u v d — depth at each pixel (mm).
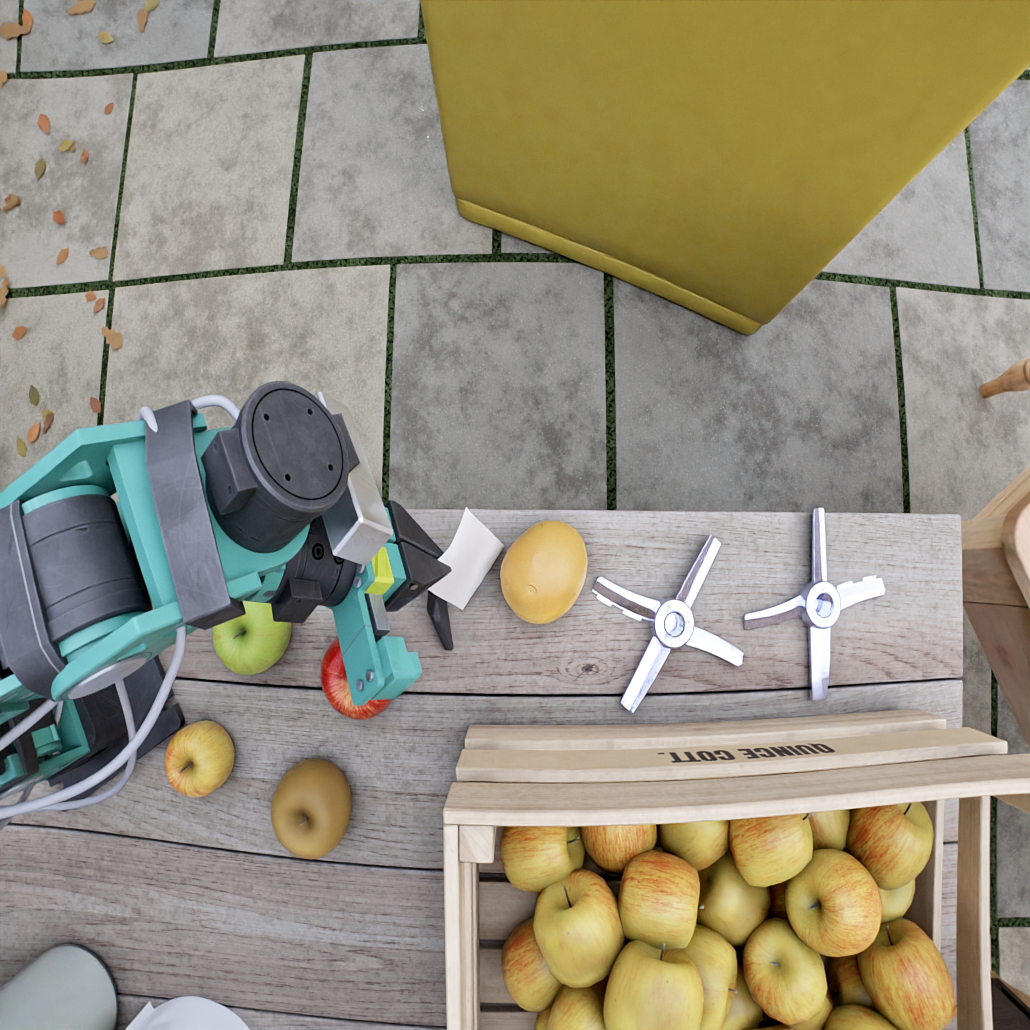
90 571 216
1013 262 1380
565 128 953
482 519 545
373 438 1359
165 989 520
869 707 533
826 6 578
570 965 401
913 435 1355
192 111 1412
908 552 542
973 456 1351
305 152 1402
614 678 537
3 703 214
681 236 1110
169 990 520
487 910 516
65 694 214
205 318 1379
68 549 212
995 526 665
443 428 1359
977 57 559
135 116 1414
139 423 232
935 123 643
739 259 1096
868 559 541
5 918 524
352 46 1422
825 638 525
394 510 386
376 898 526
